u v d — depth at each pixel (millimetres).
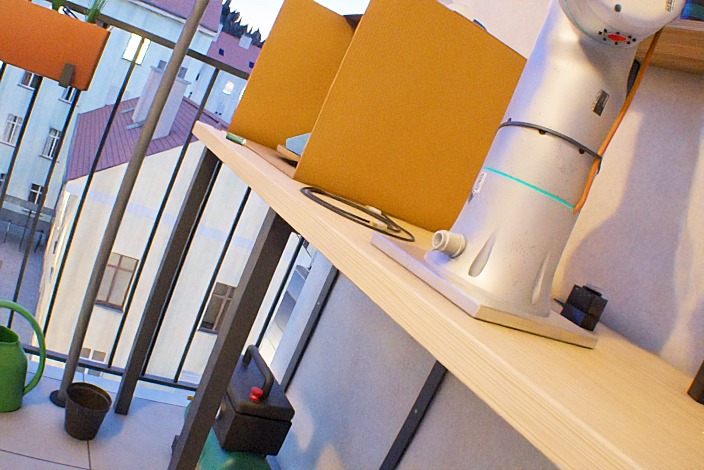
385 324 1462
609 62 582
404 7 1015
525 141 582
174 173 1544
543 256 586
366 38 1005
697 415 490
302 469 1575
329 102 1015
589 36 583
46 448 1253
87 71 1197
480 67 1123
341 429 1480
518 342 491
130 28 1360
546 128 568
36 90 1317
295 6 1459
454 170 1172
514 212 581
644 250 901
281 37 1471
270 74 1491
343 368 1560
